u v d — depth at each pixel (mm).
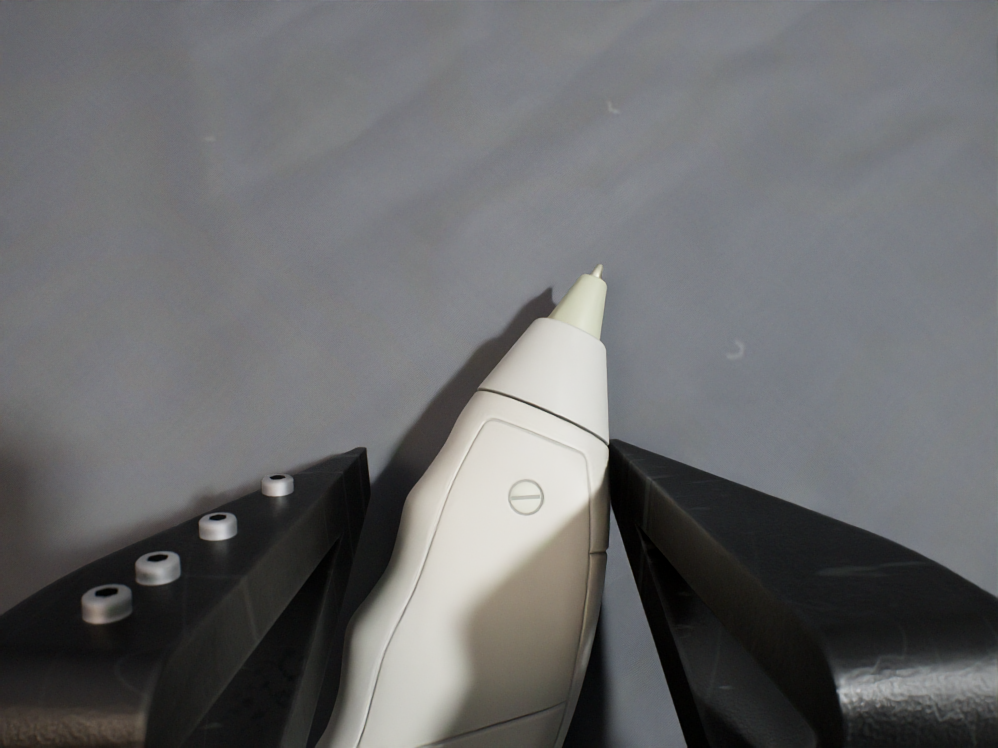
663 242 161
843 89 169
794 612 75
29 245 154
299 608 118
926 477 157
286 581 101
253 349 153
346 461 133
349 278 156
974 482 158
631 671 148
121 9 161
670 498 110
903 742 68
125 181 157
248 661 111
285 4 164
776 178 165
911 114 169
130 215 156
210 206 157
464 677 121
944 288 163
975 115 170
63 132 157
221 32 162
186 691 74
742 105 167
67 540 146
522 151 162
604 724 147
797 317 160
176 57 160
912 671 69
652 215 162
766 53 169
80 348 151
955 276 164
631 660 149
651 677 148
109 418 150
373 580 148
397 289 156
